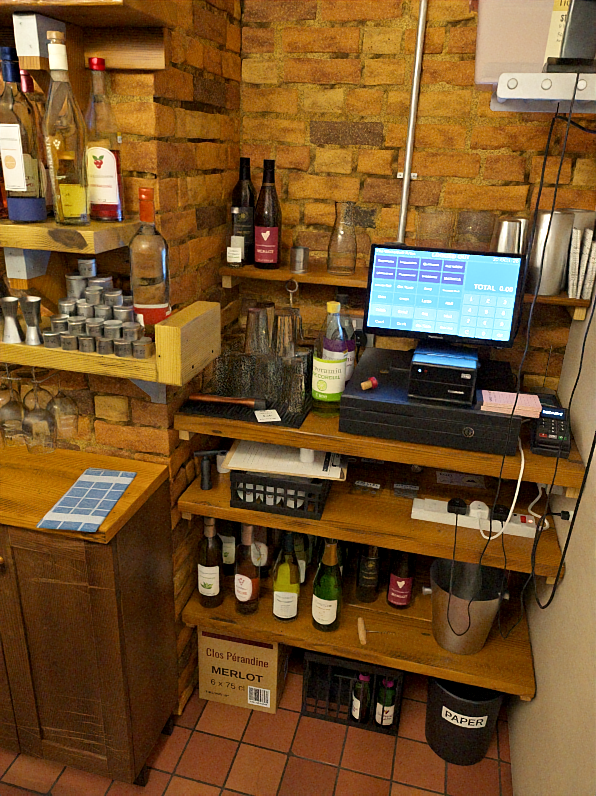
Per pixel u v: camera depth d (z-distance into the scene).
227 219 1.837
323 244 1.897
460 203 1.759
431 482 1.836
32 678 1.615
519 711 1.833
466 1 1.590
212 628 1.826
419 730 1.957
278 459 1.703
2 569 1.494
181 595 1.838
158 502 1.593
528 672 1.671
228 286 1.824
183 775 1.790
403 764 1.847
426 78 1.673
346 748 1.889
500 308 1.509
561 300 1.585
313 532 1.621
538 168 1.681
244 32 1.743
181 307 1.597
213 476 1.822
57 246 1.235
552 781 1.371
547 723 1.482
